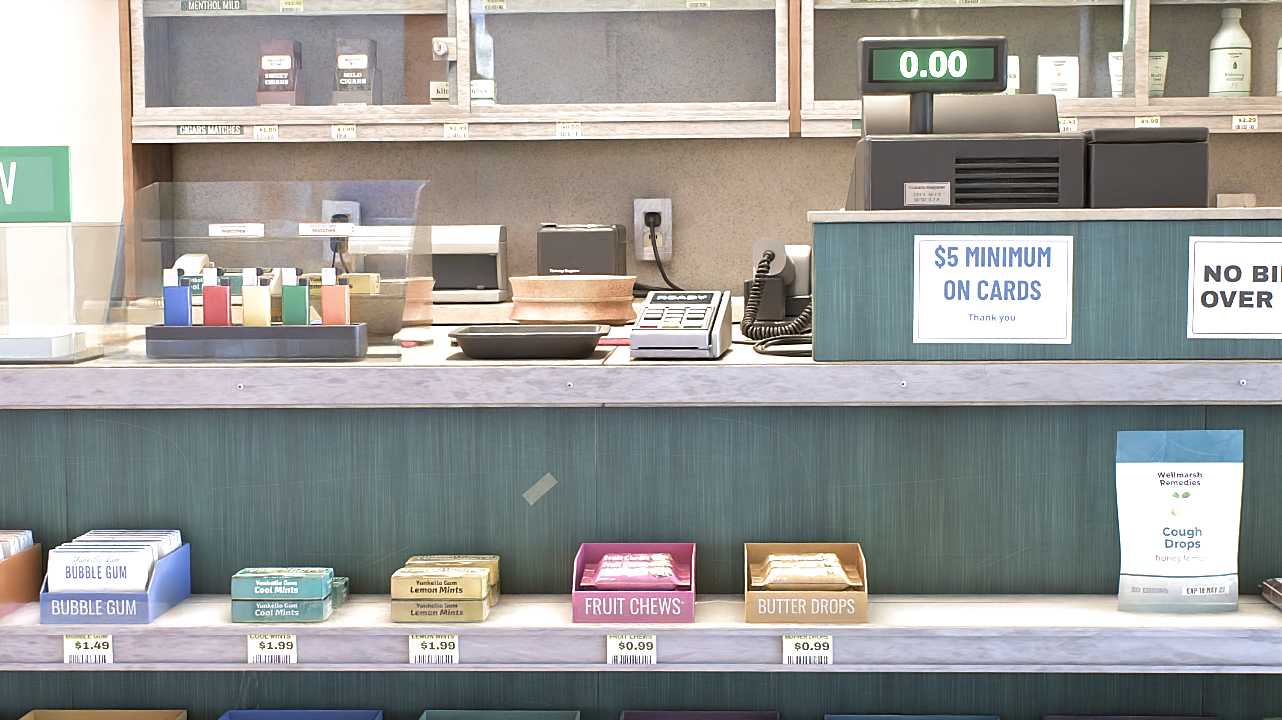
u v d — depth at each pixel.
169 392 1.849
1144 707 1.884
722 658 1.734
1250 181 3.805
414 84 3.861
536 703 1.908
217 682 1.920
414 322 3.527
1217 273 1.805
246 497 1.907
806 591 1.760
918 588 1.885
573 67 3.846
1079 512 1.873
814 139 3.835
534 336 1.869
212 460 1.906
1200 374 1.807
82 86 3.898
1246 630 1.708
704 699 1.901
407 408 1.894
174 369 1.847
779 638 1.730
